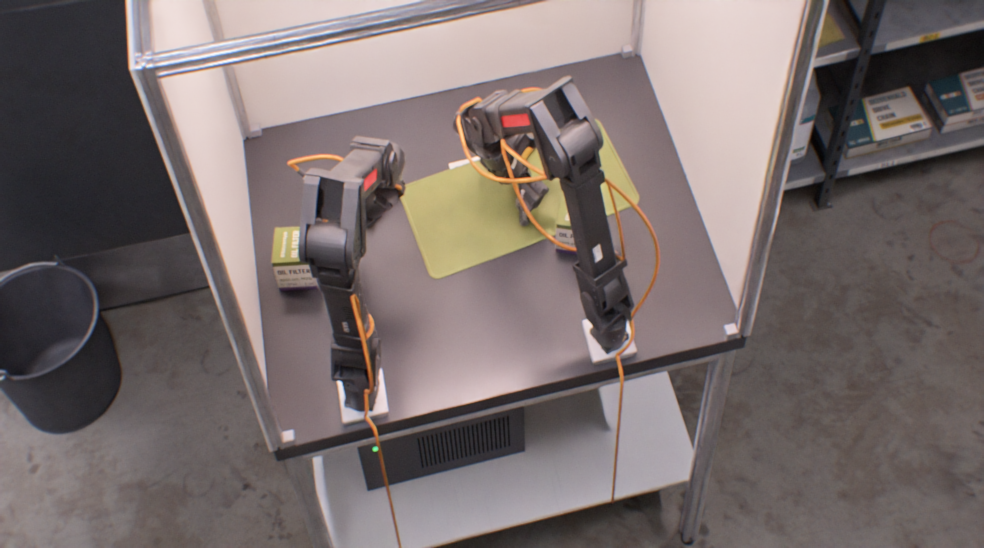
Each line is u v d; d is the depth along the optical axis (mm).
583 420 2578
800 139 3008
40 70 2483
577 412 2589
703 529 2672
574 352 2028
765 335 2953
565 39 2370
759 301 3011
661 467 2506
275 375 2030
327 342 2063
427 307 2095
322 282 1731
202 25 2020
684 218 2181
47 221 2800
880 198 3179
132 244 2918
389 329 2072
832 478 2730
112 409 2920
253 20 2160
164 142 1399
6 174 2669
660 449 2530
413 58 2312
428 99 2382
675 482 2486
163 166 2751
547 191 2124
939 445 2767
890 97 3148
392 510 2135
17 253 2856
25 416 2864
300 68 2266
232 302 1642
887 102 3138
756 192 1853
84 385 2790
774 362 2908
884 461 2749
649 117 2327
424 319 2081
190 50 1326
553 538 2674
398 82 2349
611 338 1980
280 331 2080
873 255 3076
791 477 2735
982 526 2655
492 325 2067
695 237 2155
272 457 2824
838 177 3088
